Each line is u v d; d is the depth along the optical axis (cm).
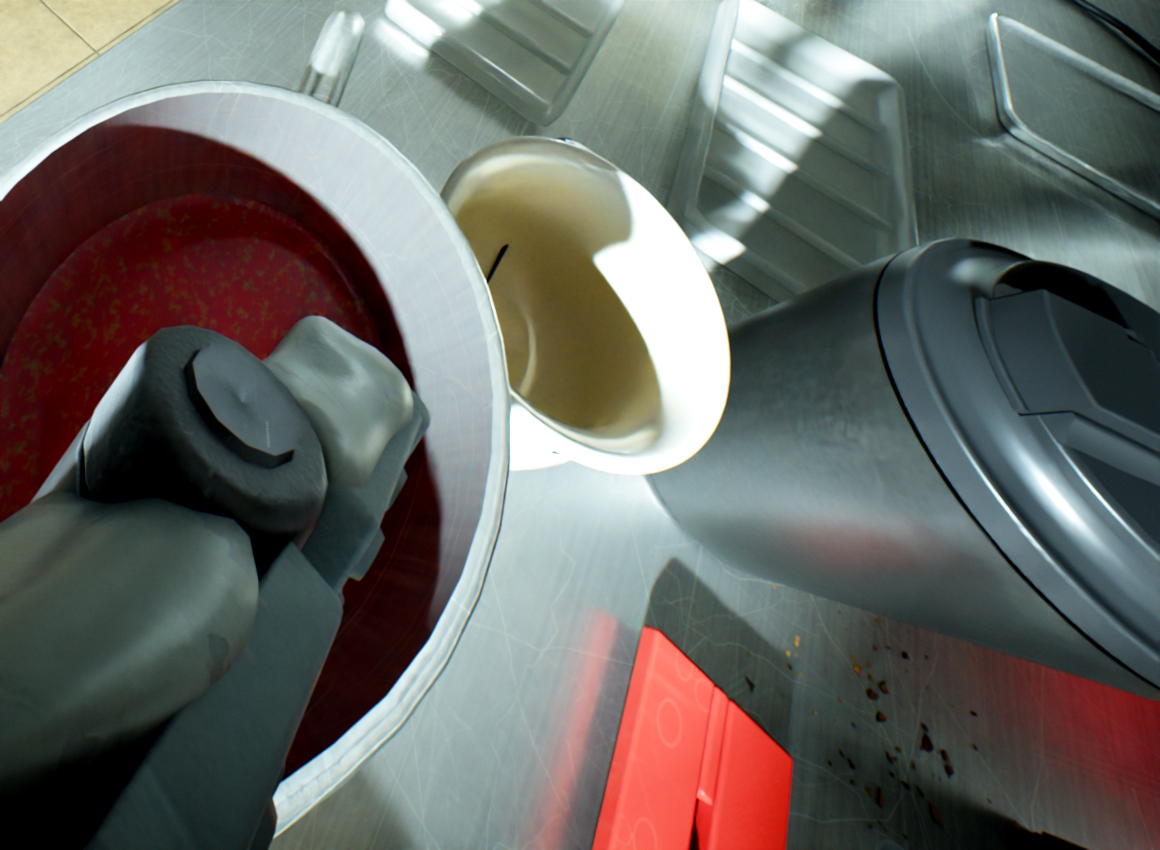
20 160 11.1
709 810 15.6
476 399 10.7
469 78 31.7
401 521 11.9
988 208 33.1
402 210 13.3
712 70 36.0
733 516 18.0
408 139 28.5
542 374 22.2
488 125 30.0
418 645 8.1
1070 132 38.3
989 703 19.1
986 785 17.8
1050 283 13.9
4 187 10.7
